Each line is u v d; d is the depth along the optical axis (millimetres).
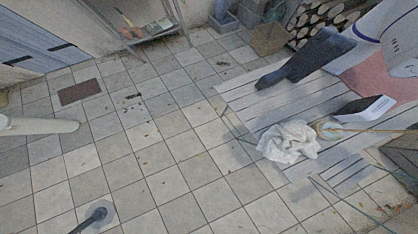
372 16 250
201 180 914
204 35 1438
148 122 1083
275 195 863
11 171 986
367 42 278
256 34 1155
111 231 827
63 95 1211
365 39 275
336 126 300
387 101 266
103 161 987
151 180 926
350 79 373
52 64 1247
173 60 1324
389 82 363
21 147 1052
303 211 826
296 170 295
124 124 1091
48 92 1241
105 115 1128
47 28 969
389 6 225
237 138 1011
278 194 867
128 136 1051
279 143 285
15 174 977
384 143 956
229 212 841
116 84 1244
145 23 1227
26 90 1260
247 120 358
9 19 847
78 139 1058
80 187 928
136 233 818
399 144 878
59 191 923
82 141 1051
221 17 1346
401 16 202
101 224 838
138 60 1342
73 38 1103
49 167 987
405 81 364
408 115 331
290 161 298
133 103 1160
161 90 1198
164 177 930
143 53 1375
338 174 505
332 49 233
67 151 1026
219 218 831
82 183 937
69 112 1153
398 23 205
